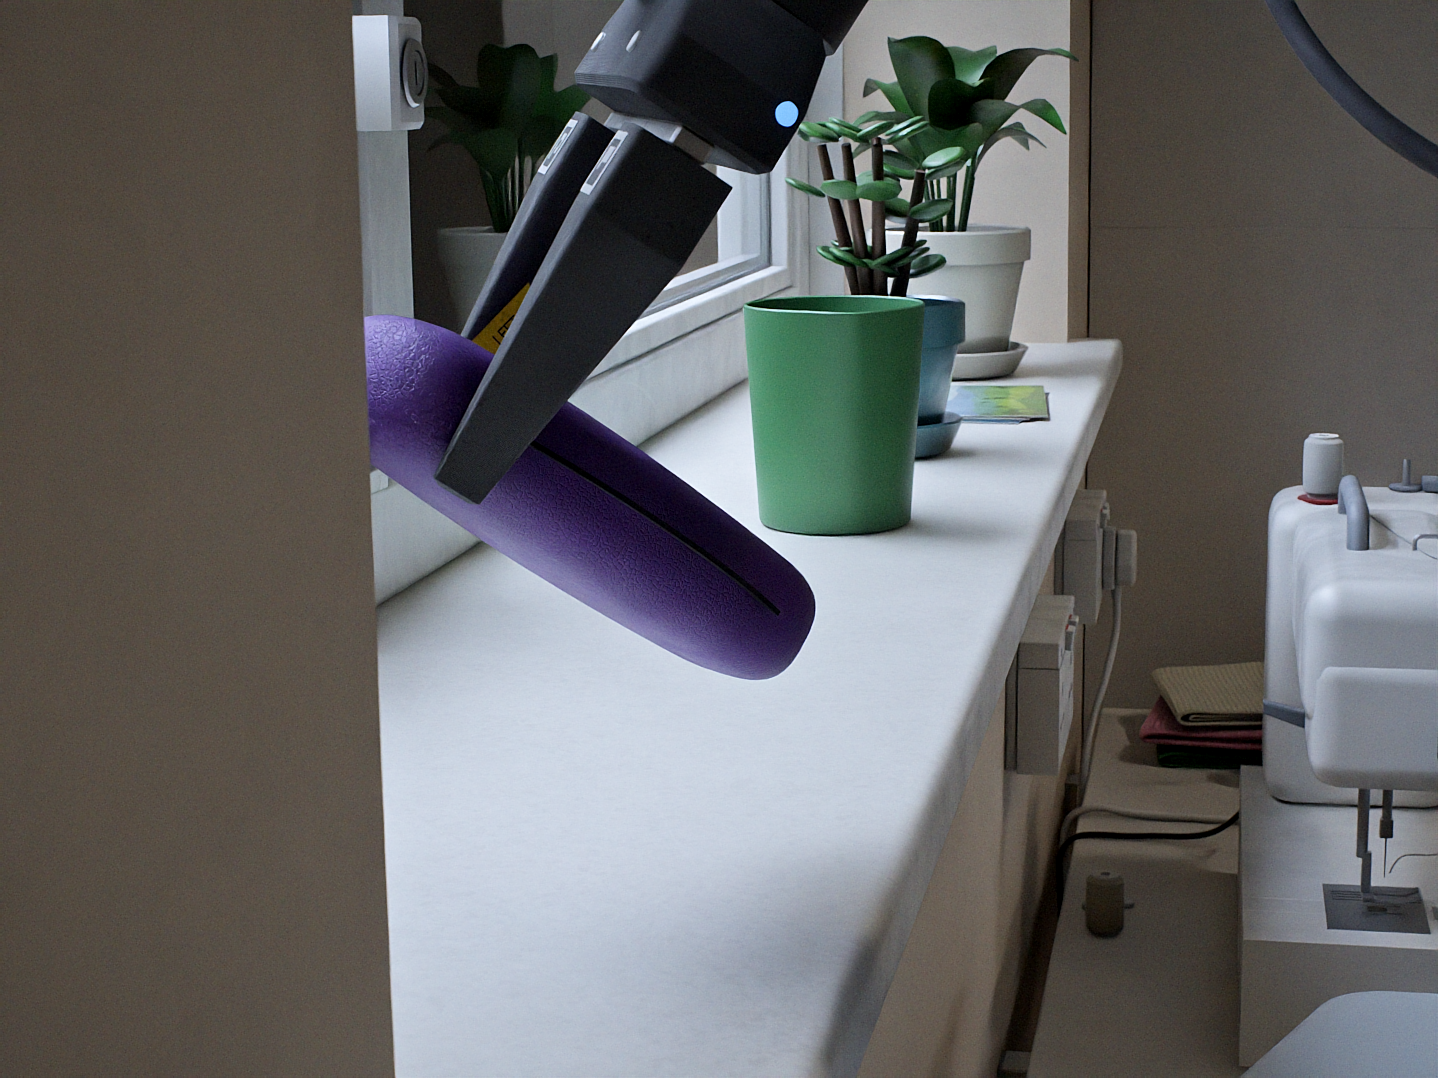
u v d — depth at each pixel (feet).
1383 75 7.315
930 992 3.769
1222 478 7.639
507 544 2.023
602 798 2.450
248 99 1.061
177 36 0.987
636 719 2.756
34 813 0.882
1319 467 5.429
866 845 2.285
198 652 1.023
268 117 1.084
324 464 1.163
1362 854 4.806
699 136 1.812
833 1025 1.866
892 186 4.414
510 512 1.958
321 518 1.161
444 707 2.822
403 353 1.907
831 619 3.259
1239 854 5.576
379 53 3.046
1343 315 7.469
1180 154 7.485
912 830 2.346
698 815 2.388
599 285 1.824
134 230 0.953
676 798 2.447
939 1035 3.913
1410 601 4.528
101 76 0.921
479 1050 1.808
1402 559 4.776
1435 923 4.745
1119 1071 4.751
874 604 3.349
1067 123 6.573
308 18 1.127
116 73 0.933
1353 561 4.764
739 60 1.812
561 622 3.265
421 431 1.898
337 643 1.186
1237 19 7.376
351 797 1.210
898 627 3.204
